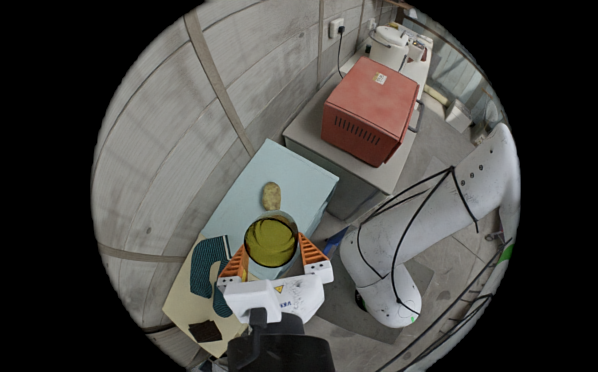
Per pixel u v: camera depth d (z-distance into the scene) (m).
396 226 0.344
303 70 0.649
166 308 0.522
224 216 0.629
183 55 0.230
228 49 0.316
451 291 1.282
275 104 0.635
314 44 0.584
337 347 1.208
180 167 0.402
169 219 0.442
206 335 0.478
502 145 0.150
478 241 1.398
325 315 0.600
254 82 0.470
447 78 1.549
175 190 0.421
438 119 1.792
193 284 0.553
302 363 0.106
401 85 0.577
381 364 1.112
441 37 1.049
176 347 0.614
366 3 0.611
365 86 0.569
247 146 0.627
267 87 0.535
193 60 0.261
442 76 1.583
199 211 0.566
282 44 0.451
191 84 0.298
